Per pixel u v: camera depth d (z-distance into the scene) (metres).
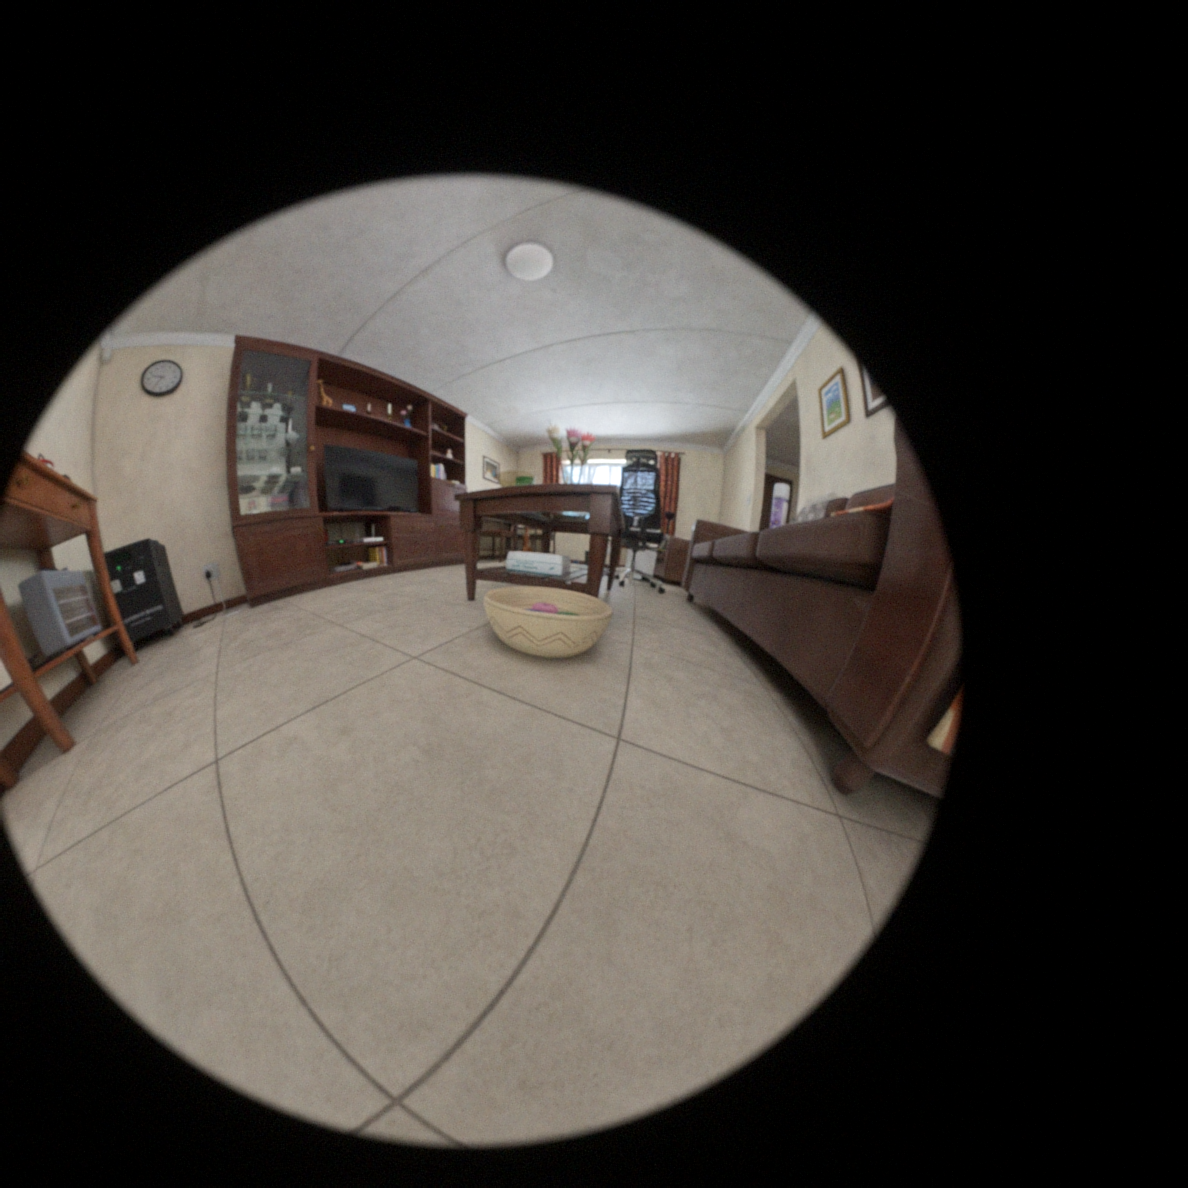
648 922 0.085
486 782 0.227
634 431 2.018
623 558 3.277
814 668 0.176
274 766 0.221
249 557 1.014
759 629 0.390
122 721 0.204
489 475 3.123
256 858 0.123
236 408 0.559
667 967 0.050
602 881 0.125
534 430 2.634
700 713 0.291
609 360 0.923
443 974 0.074
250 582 1.067
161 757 0.178
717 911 0.068
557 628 0.399
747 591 0.471
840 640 0.117
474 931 0.103
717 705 0.302
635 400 1.371
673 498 2.246
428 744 0.275
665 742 0.251
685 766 0.210
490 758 0.256
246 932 0.066
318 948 0.076
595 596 0.640
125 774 0.124
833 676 0.128
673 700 0.330
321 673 0.426
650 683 0.382
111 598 0.319
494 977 0.072
